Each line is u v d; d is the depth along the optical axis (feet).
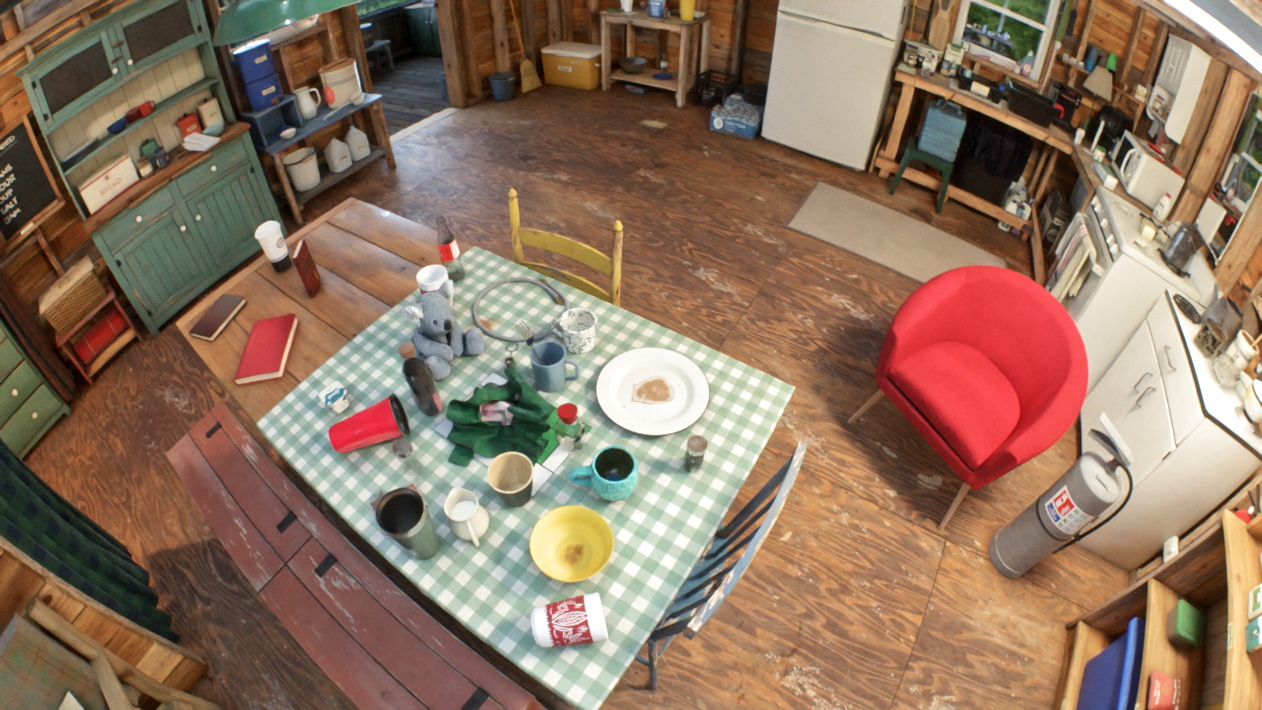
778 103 11.673
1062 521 4.164
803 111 11.377
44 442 6.345
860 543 5.625
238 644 4.675
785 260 9.221
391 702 3.292
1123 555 4.722
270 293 4.976
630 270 8.990
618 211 10.283
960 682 4.349
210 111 7.956
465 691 3.397
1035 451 4.236
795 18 9.907
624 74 15.075
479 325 4.497
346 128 11.939
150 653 3.601
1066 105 8.304
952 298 5.455
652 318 8.183
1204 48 4.079
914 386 5.350
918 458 6.367
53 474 5.909
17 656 1.830
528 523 3.314
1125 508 4.415
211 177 7.973
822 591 5.271
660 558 3.148
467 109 14.614
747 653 4.868
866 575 5.351
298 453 3.640
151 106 6.672
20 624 1.989
